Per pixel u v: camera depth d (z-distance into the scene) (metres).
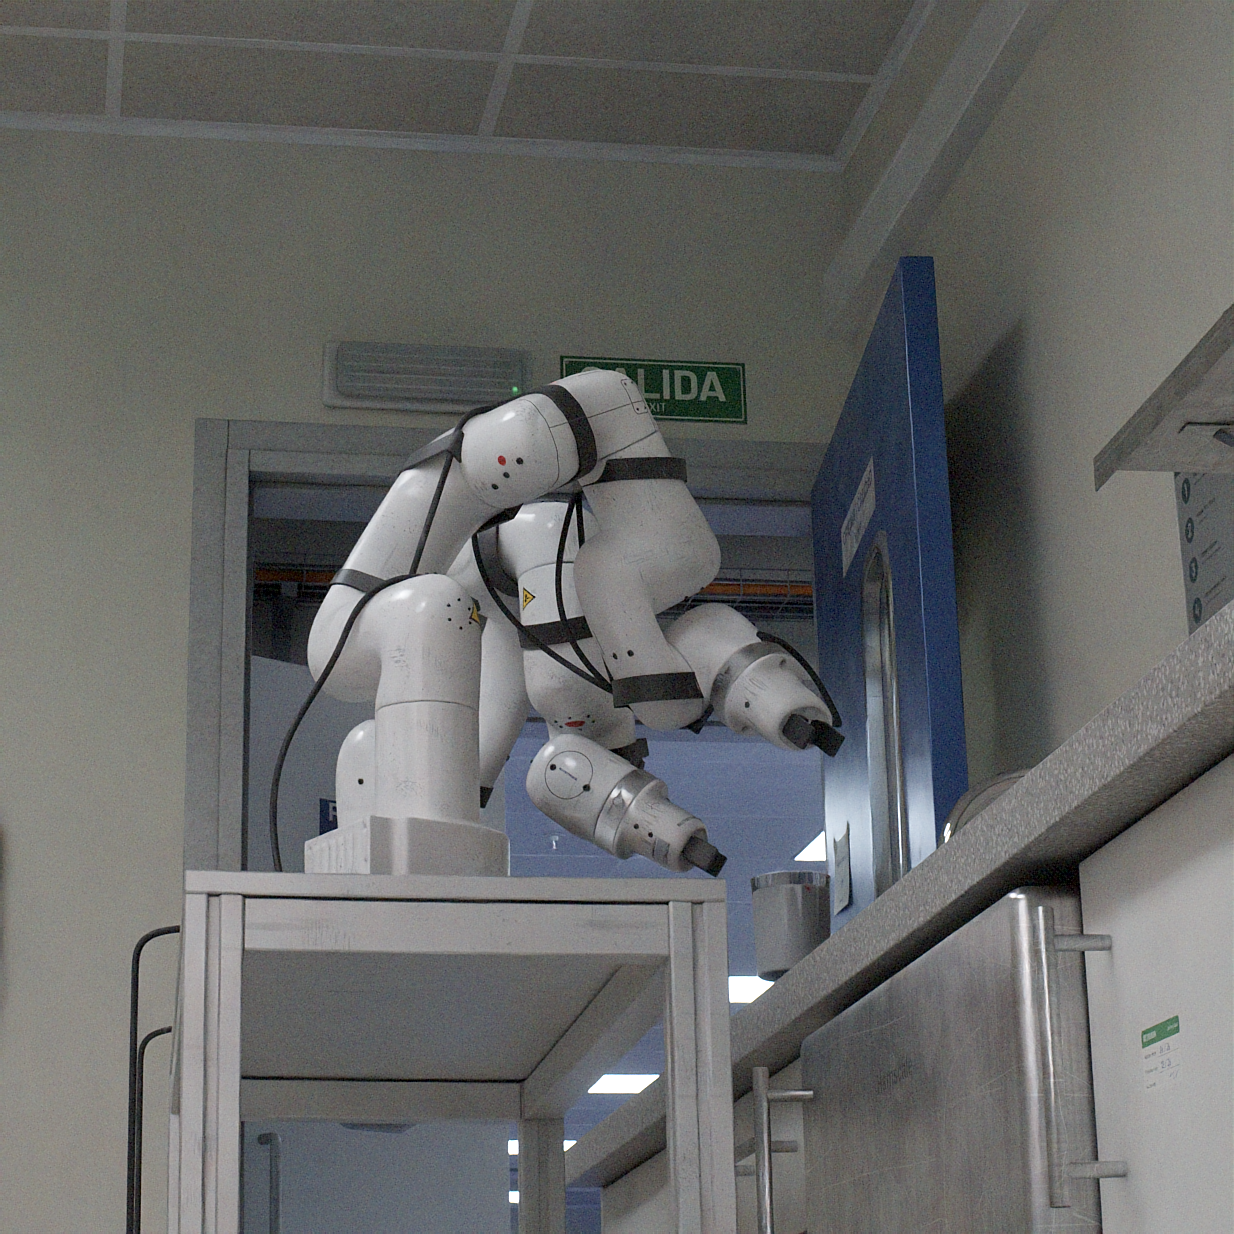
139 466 4.636
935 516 3.791
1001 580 4.037
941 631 3.726
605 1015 2.326
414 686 2.285
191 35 4.618
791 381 4.873
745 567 6.534
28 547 4.551
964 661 4.184
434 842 2.204
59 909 4.321
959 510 4.256
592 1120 15.591
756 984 11.949
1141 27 3.603
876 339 4.126
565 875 10.020
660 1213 2.875
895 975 1.964
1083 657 3.679
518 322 4.842
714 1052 2.013
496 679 2.813
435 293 4.841
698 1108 1.996
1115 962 1.653
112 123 4.876
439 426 4.744
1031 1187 1.652
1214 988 1.503
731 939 11.101
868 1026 2.012
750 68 4.750
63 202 4.804
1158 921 1.591
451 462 2.476
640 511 2.498
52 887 4.333
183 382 4.707
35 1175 4.148
